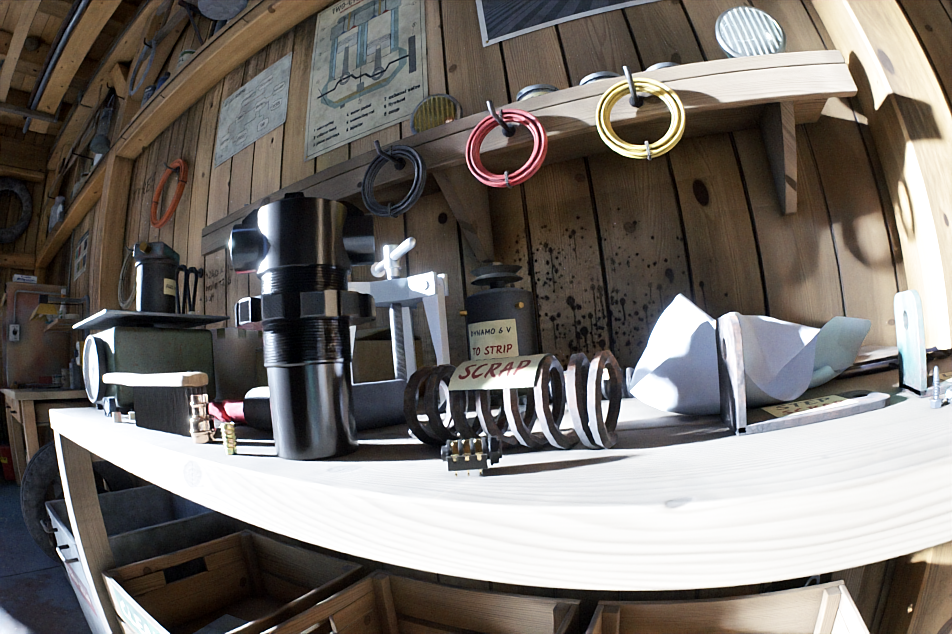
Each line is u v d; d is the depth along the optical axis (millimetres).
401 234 1013
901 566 451
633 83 521
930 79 385
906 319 207
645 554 149
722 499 140
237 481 260
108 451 397
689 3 722
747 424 224
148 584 644
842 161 593
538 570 168
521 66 897
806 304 633
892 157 495
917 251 473
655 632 513
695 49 724
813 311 626
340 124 1123
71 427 502
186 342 716
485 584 878
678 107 516
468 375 289
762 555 127
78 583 692
